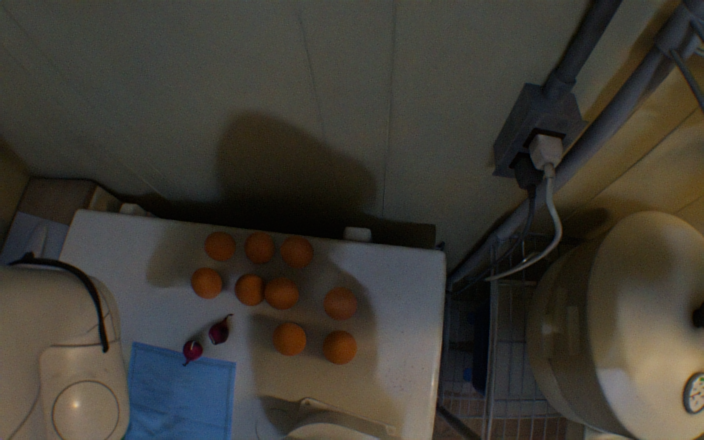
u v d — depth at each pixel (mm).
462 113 315
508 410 554
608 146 311
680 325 265
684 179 326
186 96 325
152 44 249
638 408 251
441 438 1128
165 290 434
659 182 348
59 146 443
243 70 286
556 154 253
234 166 476
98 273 443
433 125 340
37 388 84
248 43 254
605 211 452
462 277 809
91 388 132
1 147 447
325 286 436
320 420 316
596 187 395
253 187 541
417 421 368
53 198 538
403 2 206
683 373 247
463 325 963
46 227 503
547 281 445
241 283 382
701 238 321
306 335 412
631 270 302
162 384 381
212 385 384
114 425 139
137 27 227
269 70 286
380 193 510
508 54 234
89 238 467
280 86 307
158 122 374
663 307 276
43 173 569
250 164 466
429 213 558
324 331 414
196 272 388
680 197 366
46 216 521
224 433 359
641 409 250
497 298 495
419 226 619
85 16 204
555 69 231
